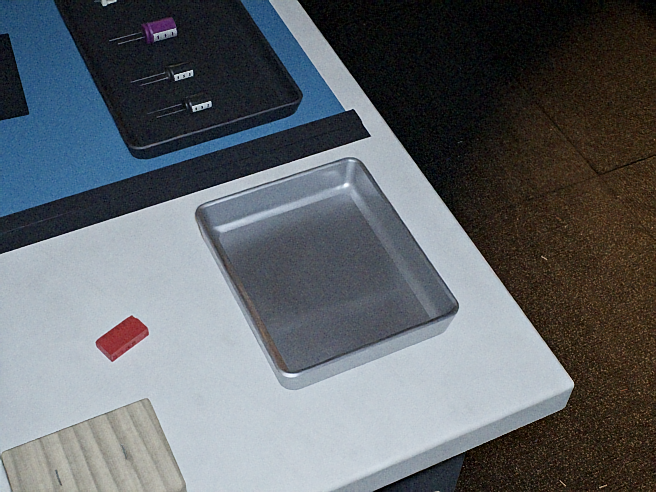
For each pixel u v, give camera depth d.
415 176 0.614
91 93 0.644
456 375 0.528
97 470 0.466
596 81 1.846
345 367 0.518
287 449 0.498
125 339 0.526
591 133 1.763
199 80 0.649
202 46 0.669
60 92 0.643
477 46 1.892
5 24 0.681
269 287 0.553
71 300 0.547
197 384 0.519
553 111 1.793
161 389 0.516
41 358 0.524
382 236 0.577
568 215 1.644
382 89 1.809
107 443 0.474
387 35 1.901
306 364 0.524
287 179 0.579
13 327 0.535
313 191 0.593
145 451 0.472
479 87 1.823
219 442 0.499
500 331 0.547
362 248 0.573
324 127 0.633
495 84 1.830
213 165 0.609
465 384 0.525
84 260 0.564
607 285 1.560
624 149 1.742
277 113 0.625
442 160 1.708
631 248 1.607
